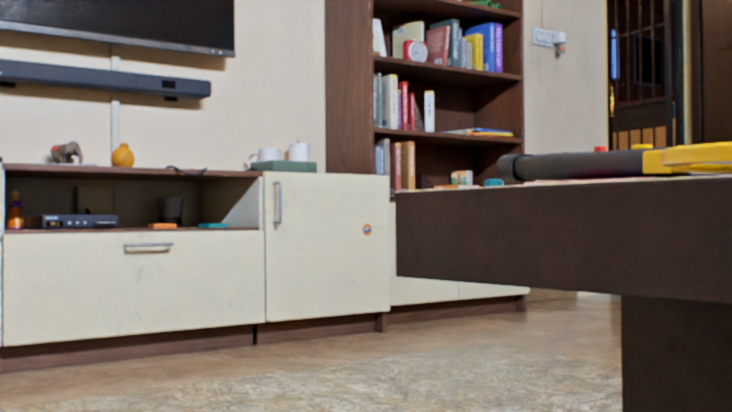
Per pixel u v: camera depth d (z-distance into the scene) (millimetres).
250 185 2700
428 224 691
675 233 511
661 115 5293
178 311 2460
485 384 2034
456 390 1966
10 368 2235
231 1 2975
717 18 4909
